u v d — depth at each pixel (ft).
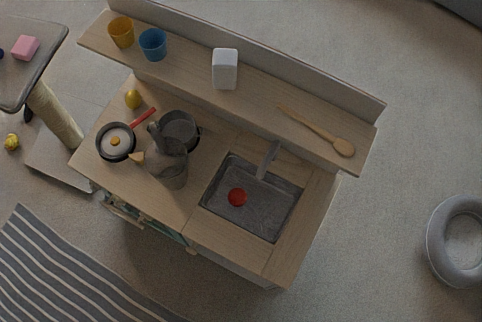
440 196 4.686
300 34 5.595
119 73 5.377
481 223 4.349
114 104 3.205
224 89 2.184
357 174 2.014
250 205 3.114
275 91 2.192
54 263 4.410
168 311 4.217
